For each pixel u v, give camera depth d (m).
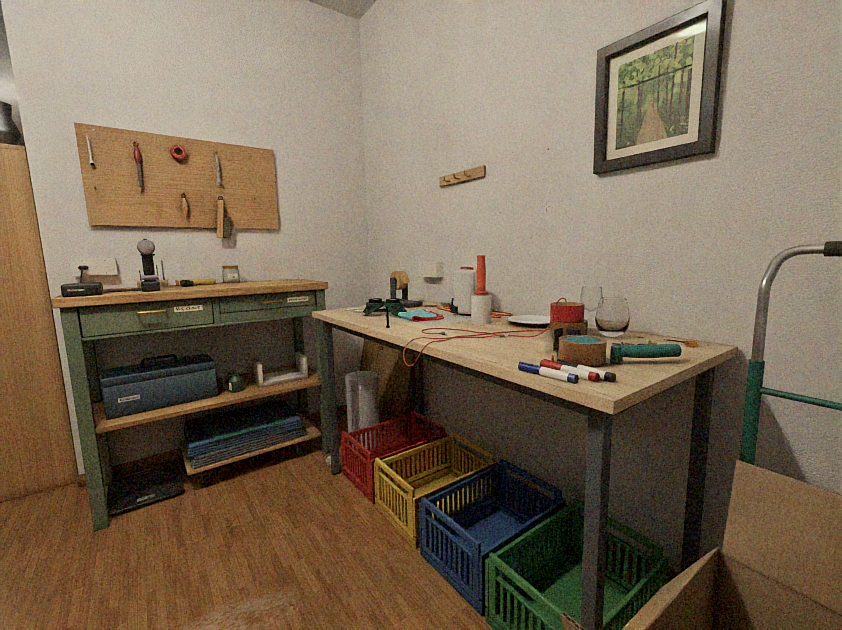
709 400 1.015
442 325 1.362
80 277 1.619
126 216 1.779
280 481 1.809
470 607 1.149
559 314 1.108
